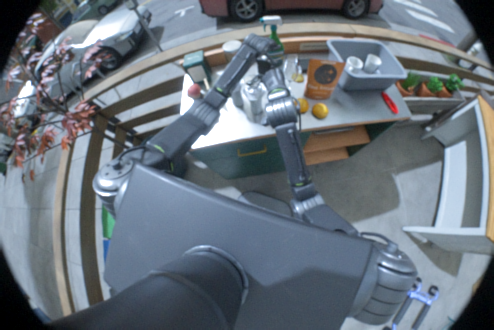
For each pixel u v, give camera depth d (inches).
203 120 16.89
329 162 56.57
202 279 2.82
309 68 21.30
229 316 2.44
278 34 29.16
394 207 47.65
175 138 12.81
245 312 4.14
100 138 41.30
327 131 40.06
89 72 15.83
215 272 3.39
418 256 39.41
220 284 3.05
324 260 4.39
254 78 20.46
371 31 27.34
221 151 30.76
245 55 16.68
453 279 29.95
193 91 27.60
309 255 4.51
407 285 3.98
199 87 28.46
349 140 39.78
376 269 4.79
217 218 5.24
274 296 4.23
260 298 4.26
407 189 48.47
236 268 4.66
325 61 19.57
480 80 29.13
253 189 57.36
